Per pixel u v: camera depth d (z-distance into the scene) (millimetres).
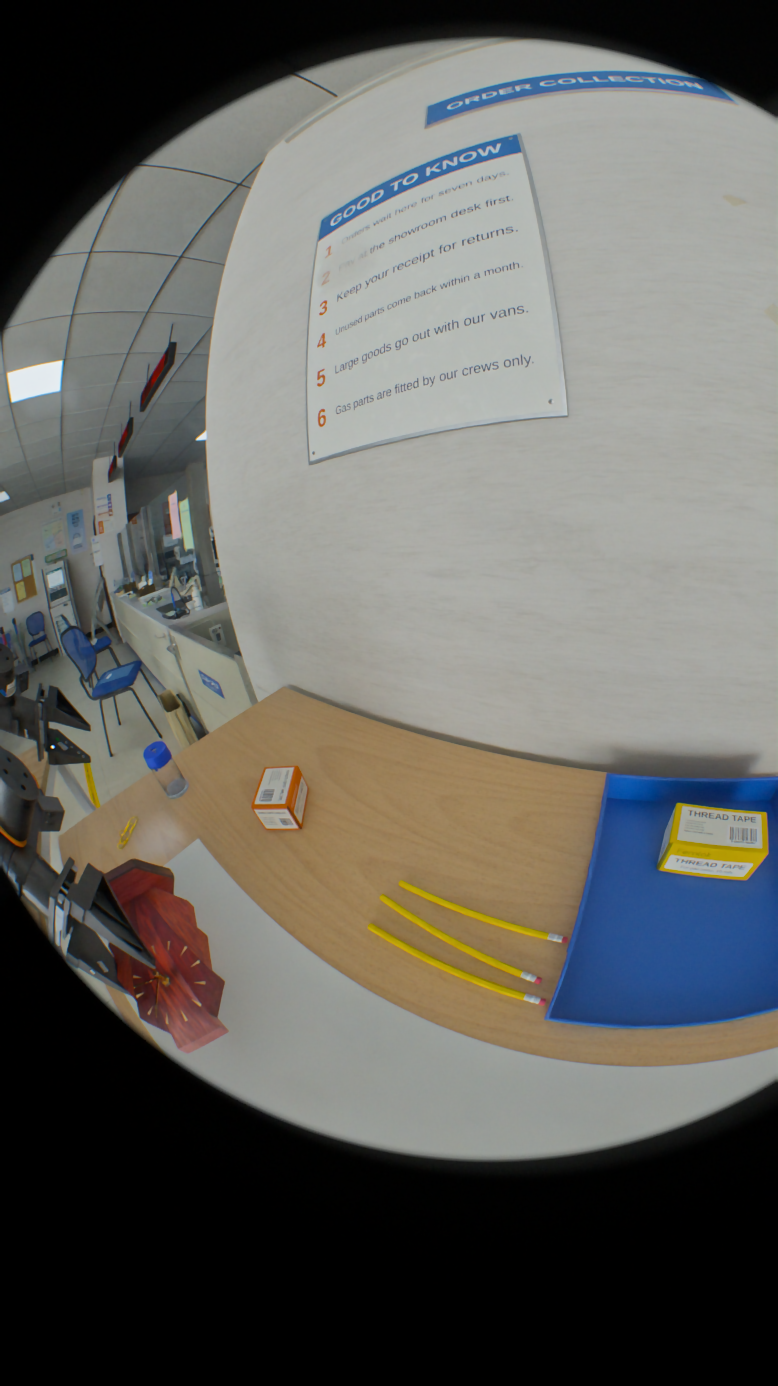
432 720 577
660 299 262
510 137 189
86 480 2754
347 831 362
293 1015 108
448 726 567
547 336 324
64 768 296
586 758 480
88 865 77
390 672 581
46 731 161
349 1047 91
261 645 760
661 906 229
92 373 921
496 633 475
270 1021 90
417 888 284
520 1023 134
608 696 437
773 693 342
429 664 539
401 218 310
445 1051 104
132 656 2701
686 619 369
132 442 2607
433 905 269
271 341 481
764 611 325
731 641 352
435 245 318
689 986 130
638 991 144
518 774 466
